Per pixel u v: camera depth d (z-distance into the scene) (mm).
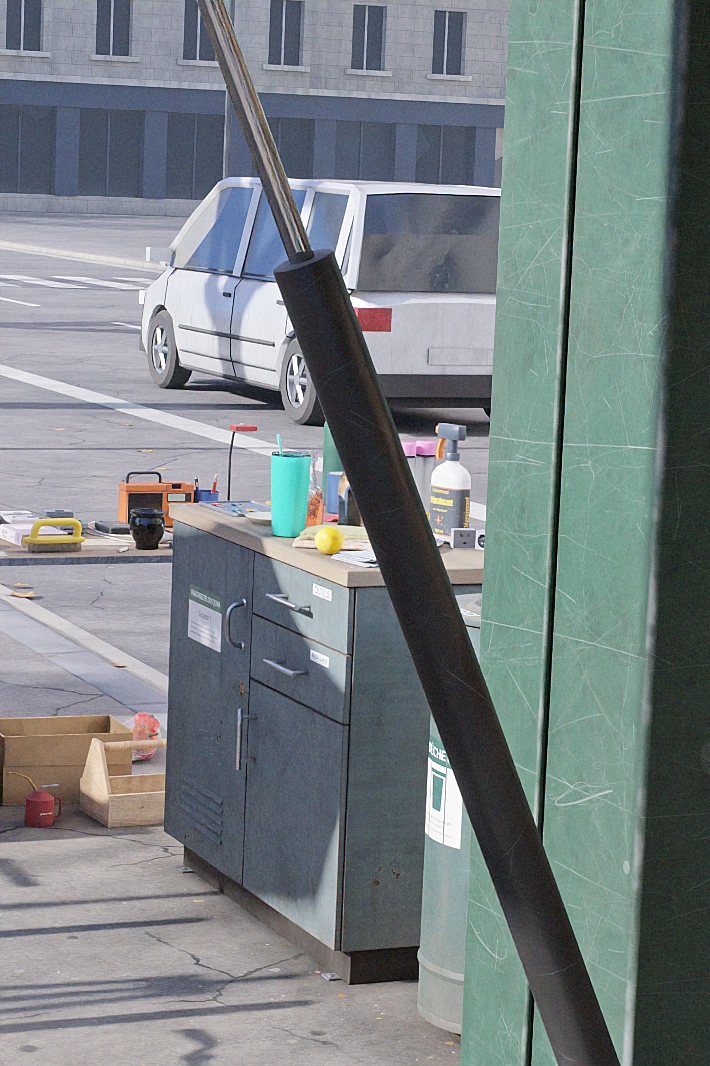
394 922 5814
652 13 874
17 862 6712
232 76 769
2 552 6946
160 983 5772
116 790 7315
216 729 6392
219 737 6375
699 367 875
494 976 981
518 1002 964
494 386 974
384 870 5787
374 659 5710
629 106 888
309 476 6120
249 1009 5619
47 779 7318
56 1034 5407
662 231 870
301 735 5913
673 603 883
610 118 900
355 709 5708
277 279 786
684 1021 907
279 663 5985
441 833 5356
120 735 7371
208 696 6438
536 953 844
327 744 5781
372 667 5710
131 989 5722
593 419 914
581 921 927
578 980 849
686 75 859
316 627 5826
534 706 949
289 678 5971
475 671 821
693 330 872
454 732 823
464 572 5755
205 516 6420
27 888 6477
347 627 5676
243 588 6218
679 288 868
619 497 898
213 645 6401
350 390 791
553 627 943
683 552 882
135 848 6896
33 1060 5246
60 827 7080
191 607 6534
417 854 5814
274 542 6025
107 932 6136
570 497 930
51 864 6706
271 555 6030
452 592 817
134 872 6663
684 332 871
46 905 6337
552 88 930
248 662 6196
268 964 5942
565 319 928
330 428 799
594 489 914
